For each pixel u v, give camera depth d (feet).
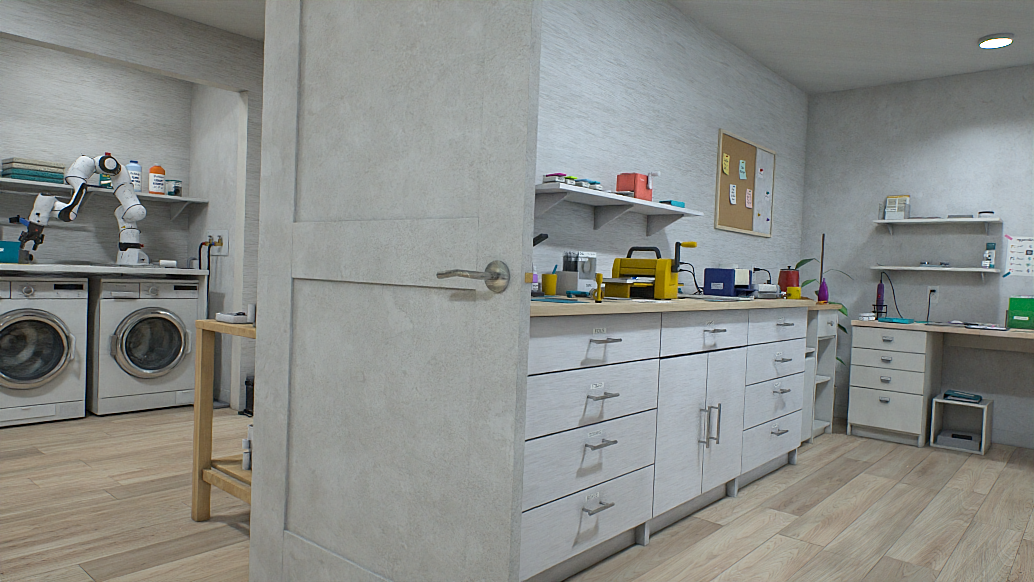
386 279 5.261
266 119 6.629
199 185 16.368
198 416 8.355
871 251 16.139
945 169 15.154
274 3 6.471
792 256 16.820
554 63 9.428
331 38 5.770
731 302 9.284
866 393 14.409
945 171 15.154
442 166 4.916
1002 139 14.470
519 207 4.422
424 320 5.030
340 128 5.686
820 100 16.923
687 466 8.819
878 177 16.048
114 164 13.653
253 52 14.518
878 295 15.154
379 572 5.345
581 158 10.010
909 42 13.165
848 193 16.482
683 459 8.724
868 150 16.194
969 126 14.861
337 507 5.693
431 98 4.991
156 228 16.233
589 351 7.017
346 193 5.631
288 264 6.118
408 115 5.150
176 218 16.568
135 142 15.794
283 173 6.175
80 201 13.287
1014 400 14.309
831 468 11.988
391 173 5.272
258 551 6.615
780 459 11.924
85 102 14.992
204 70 13.763
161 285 14.319
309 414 5.954
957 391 14.334
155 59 13.057
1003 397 14.434
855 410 14.550
